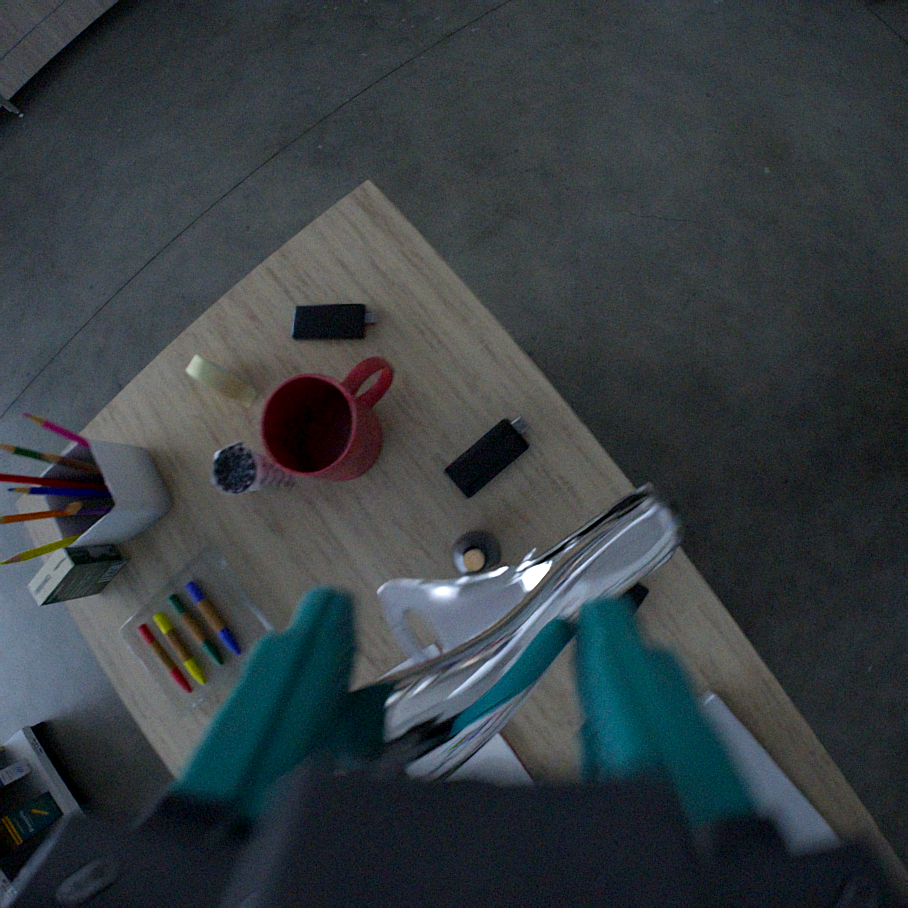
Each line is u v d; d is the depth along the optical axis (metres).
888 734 1.236
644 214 1.460
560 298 1.464
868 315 1.358
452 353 0.508
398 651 0.488
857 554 1.303
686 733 0.078
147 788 1.463
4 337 1.683
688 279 1.429
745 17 1.487
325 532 0.505
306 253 0.535
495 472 0.483
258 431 0.522
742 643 0.453
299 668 0.096
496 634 0.126
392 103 1.585
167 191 1.650
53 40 1.636
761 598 1.327
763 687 0.446
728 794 0.065
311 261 0.533
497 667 0.119
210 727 0.078
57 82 1.799
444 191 1.532
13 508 1.609
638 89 1.500
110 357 1.610
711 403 1.392
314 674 0.094
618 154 1.486
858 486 1.320
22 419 1.636
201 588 0.514
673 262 1.438
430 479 0.499
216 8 1.729
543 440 0.491
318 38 1.650
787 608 1.315
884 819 1.206
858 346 1.354
